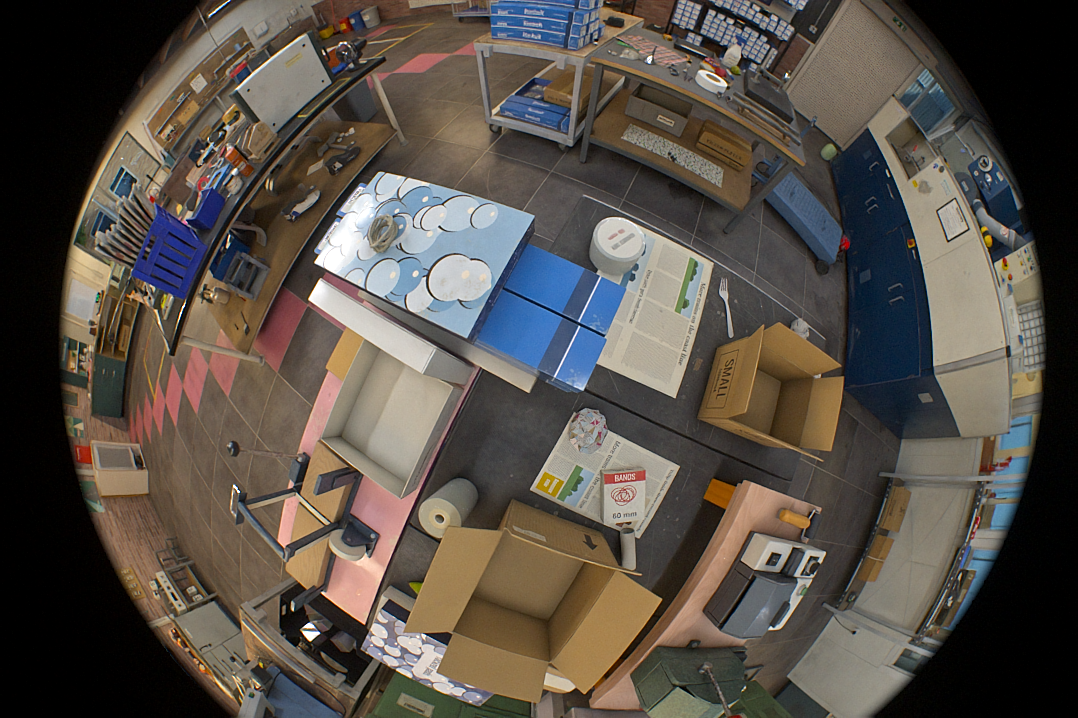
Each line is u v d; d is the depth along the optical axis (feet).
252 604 1.422
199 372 4.166
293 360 4.476
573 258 2.308
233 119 2.836
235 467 3.825
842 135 6.728
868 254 4.555
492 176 5.445
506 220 1.338
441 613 1.159
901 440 4.619
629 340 2.189
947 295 1.850
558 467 1.978
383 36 7.773
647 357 2.168
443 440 1.989
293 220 4.345
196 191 2.390
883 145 3.379
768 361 1.947
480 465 1.957
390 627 1.302
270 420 4.182
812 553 1.110
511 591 1.736
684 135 4.985
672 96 4.701
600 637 1.132
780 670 2.972
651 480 1.978
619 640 1.057
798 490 4.355
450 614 1.196
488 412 2.038
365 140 4.983
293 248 4.346
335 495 1.675
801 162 2.894
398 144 5.649
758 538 1.301
